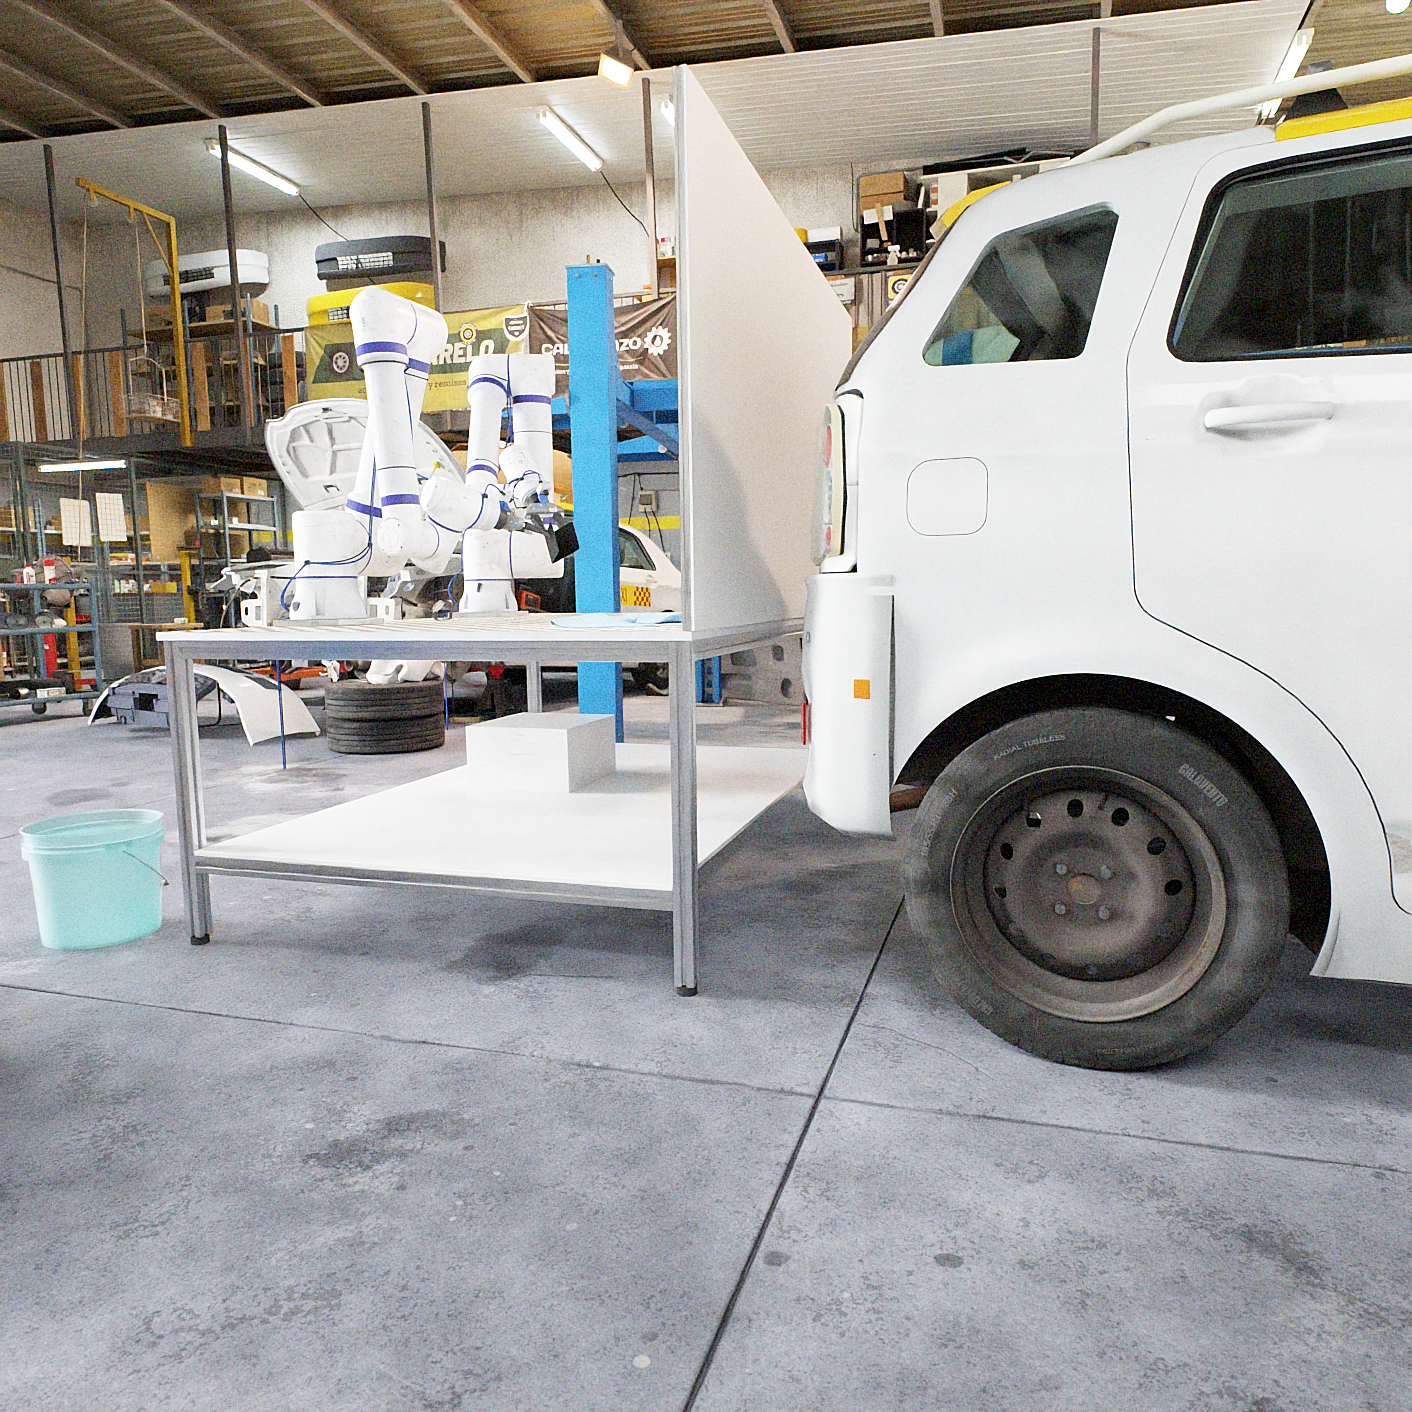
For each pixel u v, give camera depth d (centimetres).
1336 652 156.3
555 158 1015.2
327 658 229.7
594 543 457.2
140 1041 196.3
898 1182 146.3
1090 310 277.6
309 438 680.0
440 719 572.7
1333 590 154.9
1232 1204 140.0
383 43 833.6
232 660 1105.4
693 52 828.6
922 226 989.0
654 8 766.2
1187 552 162.6
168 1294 124.7
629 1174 149.2
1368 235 230.6
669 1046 191.1
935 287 186.0
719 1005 209.8
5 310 1196.8
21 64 886.0
